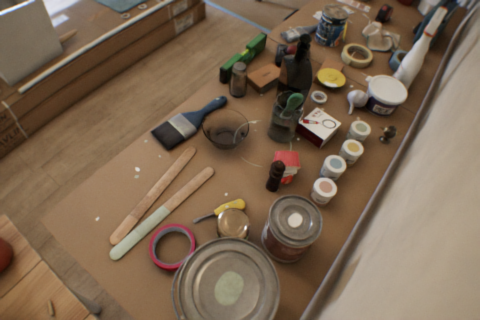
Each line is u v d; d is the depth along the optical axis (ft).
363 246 2.005
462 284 0.637
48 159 5.375
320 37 3.450
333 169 2.353
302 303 1.984
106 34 5.958
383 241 1.598
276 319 1.924
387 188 2.558
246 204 2.350
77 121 5.877
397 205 1.812
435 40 3.651
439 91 2.944
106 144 5.616
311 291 2.028
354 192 2.460
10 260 2.019
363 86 3.159
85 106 6.096
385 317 0.932
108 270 2.033
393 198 2.058
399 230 1.439
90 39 5.970
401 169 2.472
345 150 2.462
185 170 2.490
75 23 6.270
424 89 3.205
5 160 5.311
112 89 6.389
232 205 2.296
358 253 2.014
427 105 3.292
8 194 4.951
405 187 1.907
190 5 7.326
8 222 2.194
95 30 6.140
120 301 1.931
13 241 2.119
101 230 2.181
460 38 3.718
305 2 8.690
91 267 2.036
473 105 1.410
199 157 2.567
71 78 5.758
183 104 2.889
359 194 2.452
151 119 5.998
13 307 1.878
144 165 2.496
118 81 6.527
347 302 1.493
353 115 2.925
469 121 1.331
